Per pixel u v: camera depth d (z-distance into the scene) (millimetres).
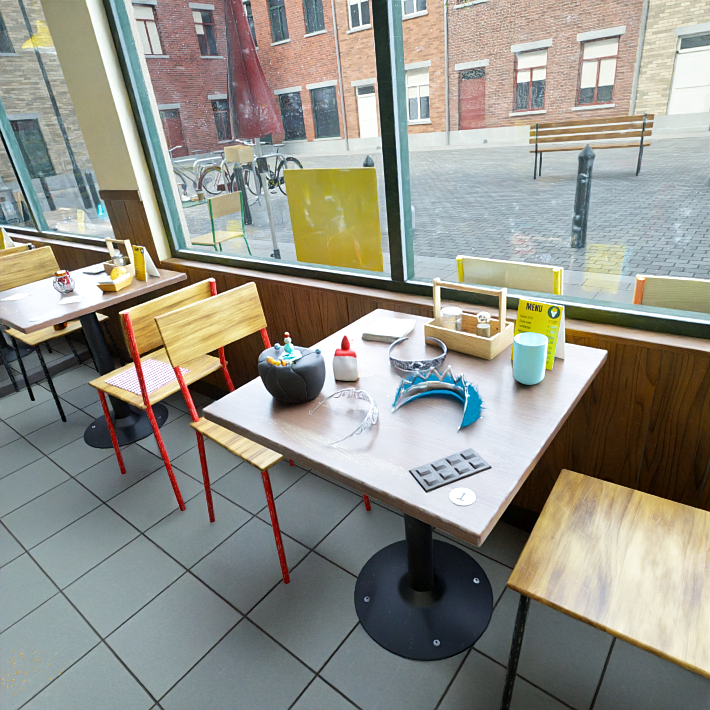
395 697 1240
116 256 2364
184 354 1569
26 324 1830
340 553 1666
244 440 1499
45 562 1764
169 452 2298
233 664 1359
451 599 1448
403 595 1465
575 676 1242
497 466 860
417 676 1281
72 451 2389
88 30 2060
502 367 1173
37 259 2748
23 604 1610
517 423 967
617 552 1005
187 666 1367
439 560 1580
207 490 1768
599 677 1234
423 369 1195
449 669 1288
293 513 1859
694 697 1173
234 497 1973
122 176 2363
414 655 1324
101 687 1339
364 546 1683
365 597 1490
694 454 1219
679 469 1258
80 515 1970
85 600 1600
